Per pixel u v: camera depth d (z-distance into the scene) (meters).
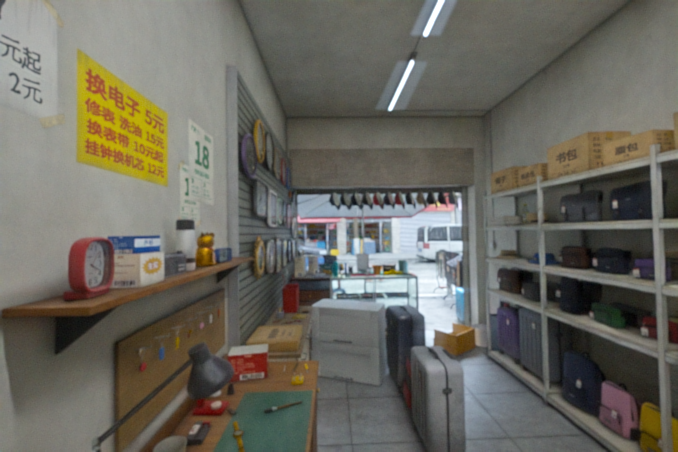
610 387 2.162
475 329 3.996
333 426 2.368
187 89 1.348
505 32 2.545
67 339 0.683
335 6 2.219
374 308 3.094
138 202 0.993
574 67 2.734
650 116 2.093
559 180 2.409
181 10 1.305
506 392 2.819
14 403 0.598
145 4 1.048
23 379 0.616
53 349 0.683
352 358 3.085
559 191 2.939
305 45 2.674
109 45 0.873
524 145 3.458
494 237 4.129
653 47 2.066
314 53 2.796
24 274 0.622
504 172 3.274
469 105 4.020
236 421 1.199
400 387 2.837
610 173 2.171
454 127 4.390
